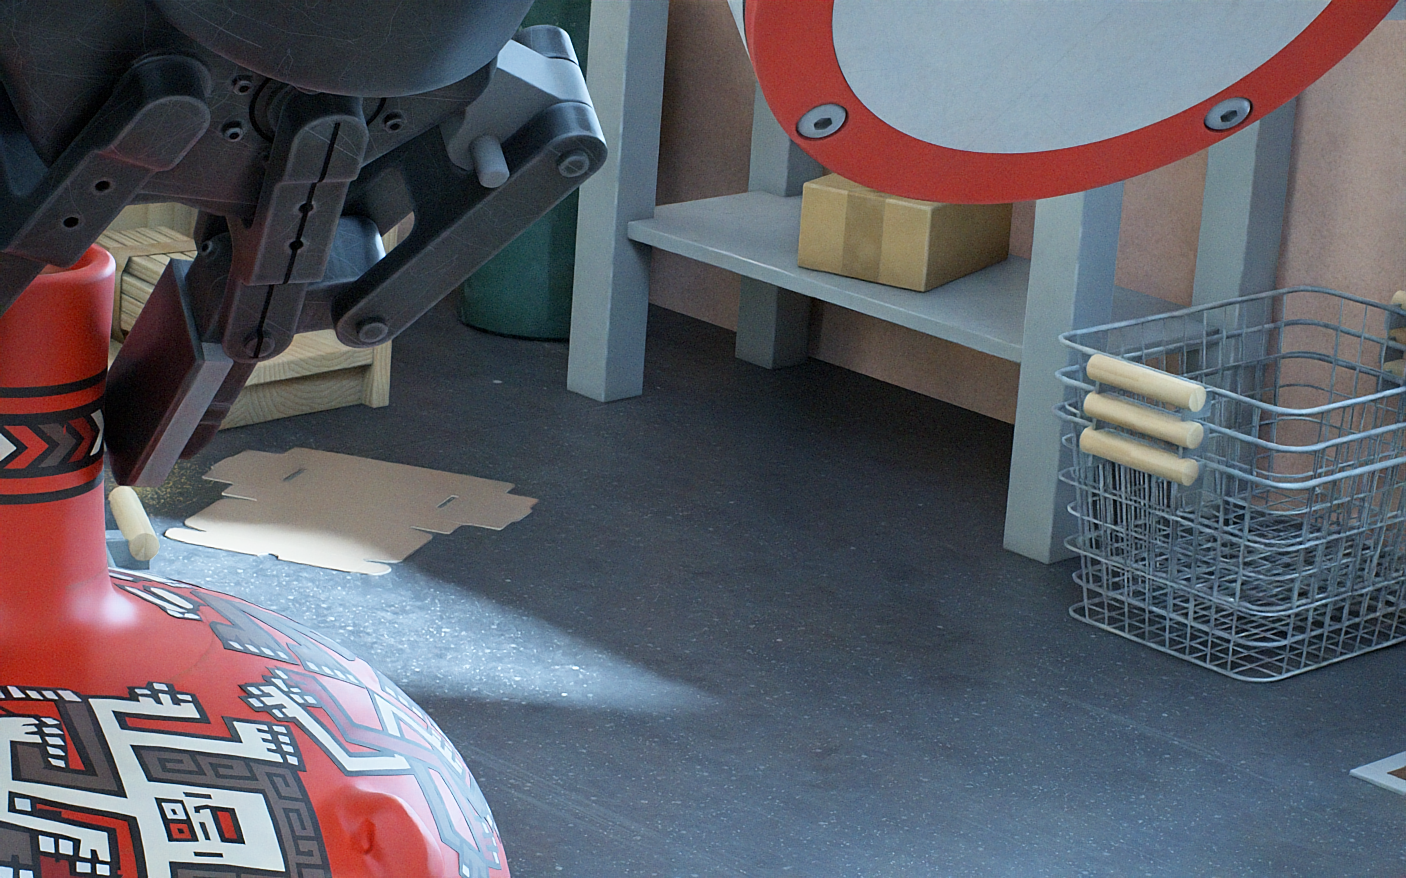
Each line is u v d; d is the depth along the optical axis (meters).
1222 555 3.944
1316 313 4.022
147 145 0.595
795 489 4.051
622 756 3.297
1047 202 3.803
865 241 4.072
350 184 0.663
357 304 0.653
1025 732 3.422
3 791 0.637
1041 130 0.439
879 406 4.369
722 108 4.591
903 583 3.786
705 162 4.624
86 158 0.597
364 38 0.562
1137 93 0.438
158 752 0.653
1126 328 3.978
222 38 0.562
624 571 3.759
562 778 3.240
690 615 3.652
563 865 3.066
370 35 0.562
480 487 3.973
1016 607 3.742
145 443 0.670
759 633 3.618
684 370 4.452
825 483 4.078
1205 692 3.554
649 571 3.765
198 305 0.659
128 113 0.590
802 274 4.093
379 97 0.614
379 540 3.788
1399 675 3.637
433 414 4.213
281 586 3.645
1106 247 3.812
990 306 4.023
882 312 4.008
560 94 0.638
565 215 4.481
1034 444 3.860
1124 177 0.450
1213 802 3.296
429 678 3.442
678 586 3.729
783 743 3.354
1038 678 3.557
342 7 0.557
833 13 0.412
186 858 0.638
